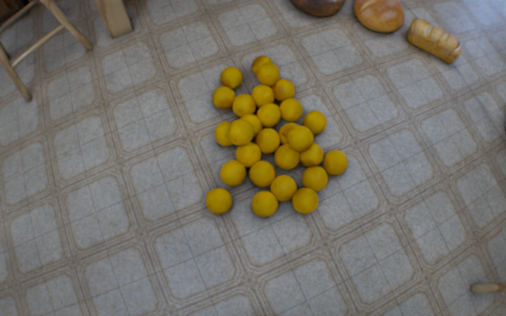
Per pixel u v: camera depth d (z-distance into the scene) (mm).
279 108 1018
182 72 1058
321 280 842
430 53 1128
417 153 978
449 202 924
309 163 904
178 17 1148
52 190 906
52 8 861
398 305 817
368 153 973
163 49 1093
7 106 1009
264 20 1148
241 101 939
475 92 1075
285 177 870
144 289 820
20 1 1098
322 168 893
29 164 933
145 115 1000
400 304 818
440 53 1091
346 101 1034
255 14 1158
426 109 1037
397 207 916
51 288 804
